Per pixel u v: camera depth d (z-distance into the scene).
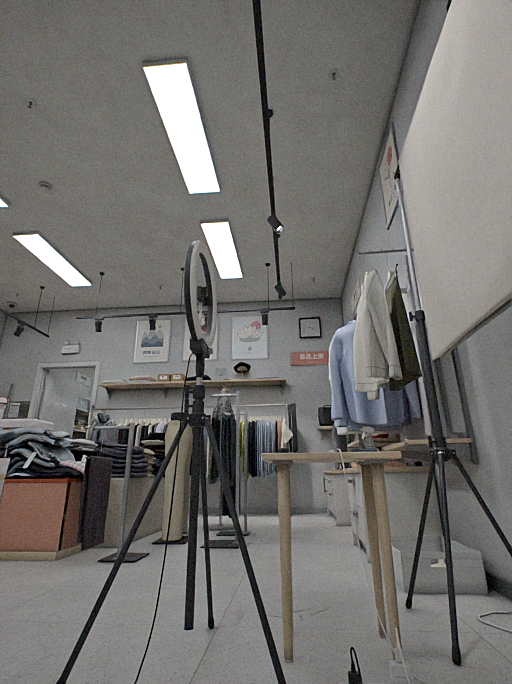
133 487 2.892
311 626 1.229
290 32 2.333
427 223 1.361
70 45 2.392
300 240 4.400
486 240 0.974
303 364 5.512
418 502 2.178
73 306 6.050
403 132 2.564
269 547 2.584
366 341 1.980
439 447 1.340
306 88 2.671
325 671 0.947
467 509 1.827
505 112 0.866
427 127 1.334
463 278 1.100
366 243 3.869
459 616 1.304
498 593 1.550
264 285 5.434
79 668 0.972
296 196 3.705
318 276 5.201
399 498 2.194
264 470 4.867
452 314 1.172
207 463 4.644
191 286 1.110
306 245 4.497
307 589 1.627
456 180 1.125
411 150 1.504
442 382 2.049
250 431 4.728
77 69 2.534
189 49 2.421
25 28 2.300
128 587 1.679
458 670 0.946
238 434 2.925
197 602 1.472
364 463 1.284
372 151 3.197
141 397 5.583
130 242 4.410
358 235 4.274
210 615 1.214
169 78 2.556
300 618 1.298
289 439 4.833
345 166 3.350
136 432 4.966
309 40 2.376
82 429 7.585
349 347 2.577
